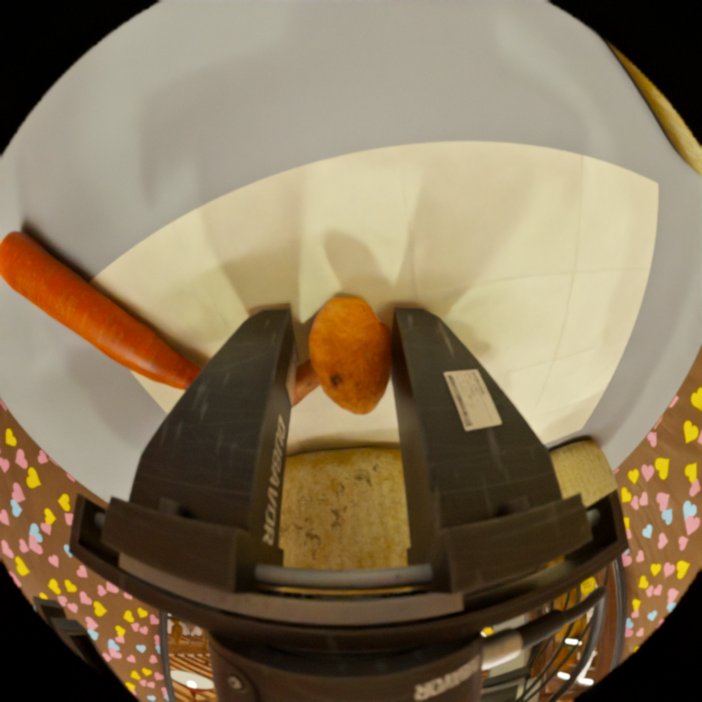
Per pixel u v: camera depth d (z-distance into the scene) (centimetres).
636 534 21.9
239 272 8.8
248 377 7.1
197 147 5.7
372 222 7.9
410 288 9.5
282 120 5.6
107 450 18.7
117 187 5.8
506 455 5.5
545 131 5.2
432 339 8.3
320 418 14.3
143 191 6.2
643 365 13.3
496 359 12.0
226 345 8.0
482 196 7.2
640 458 27.0
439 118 5.6
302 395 10.3
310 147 6.3
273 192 7.1
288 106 5.3
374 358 8.6
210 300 9.4
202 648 241.9
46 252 5.6
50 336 9.5
